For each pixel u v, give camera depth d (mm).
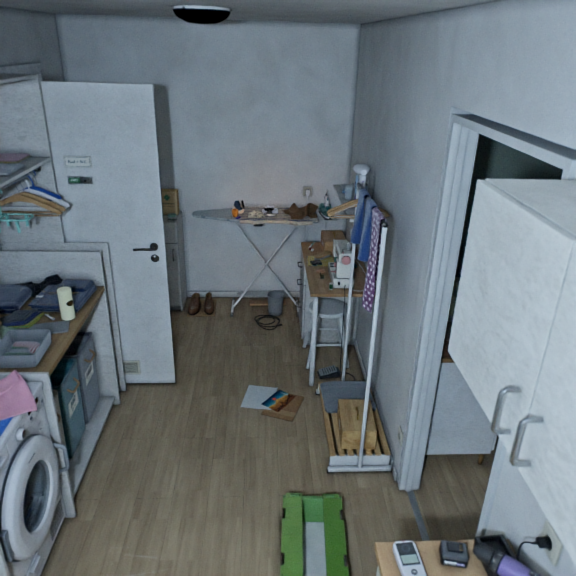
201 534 2667
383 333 3373
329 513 2621
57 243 3252
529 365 932
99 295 3127
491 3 1793
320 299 4123
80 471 2937
